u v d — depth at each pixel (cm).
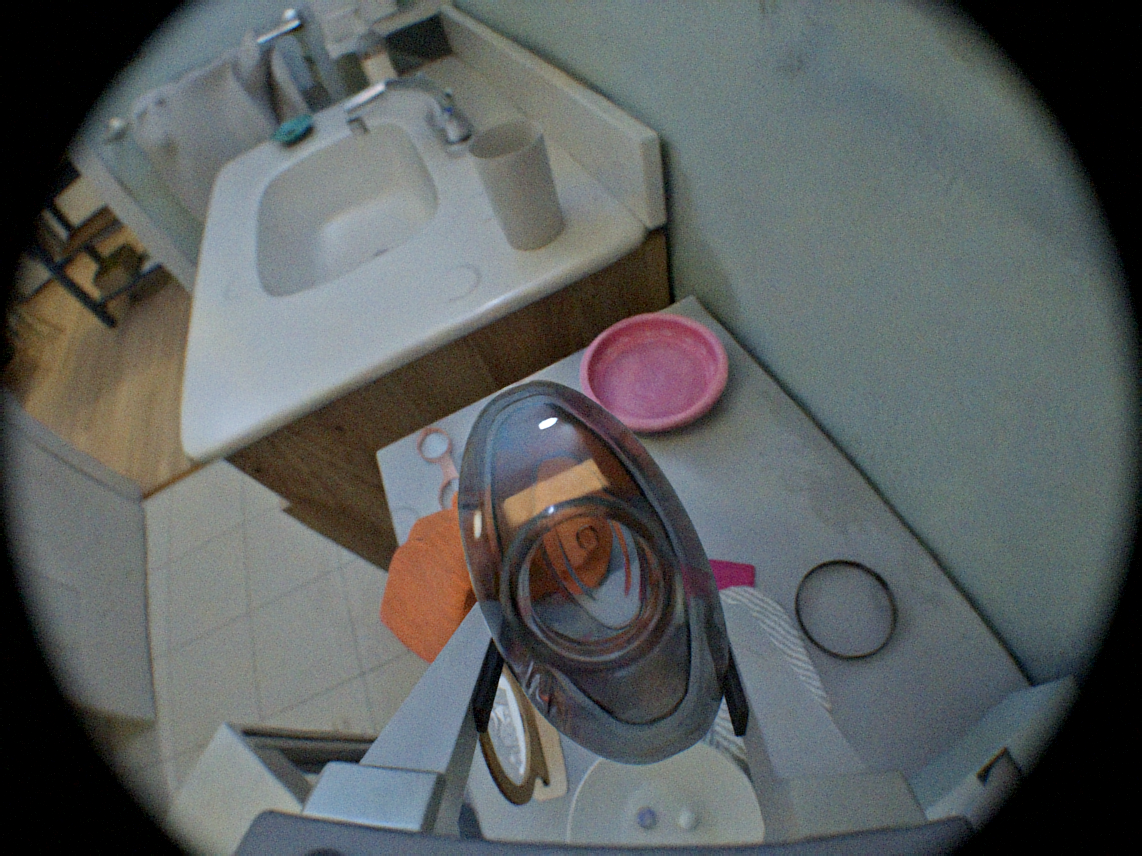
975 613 29.4
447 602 30.9
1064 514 21.3
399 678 113.7
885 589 31.4
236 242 66.2
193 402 48.8
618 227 48.3
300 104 93.9
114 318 240.9
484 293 47.3
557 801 29.2
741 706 8.8
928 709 27.3
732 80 29.7
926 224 22.1
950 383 25.4
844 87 22.3
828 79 22.9
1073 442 19.4
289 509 56.3
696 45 30.9
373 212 86.6
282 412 44.9
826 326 33.8
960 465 27.3
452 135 62.3
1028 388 20.7
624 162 44.3
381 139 80.6
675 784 28.0
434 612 32.5
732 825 25.6
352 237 84.7
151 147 85.8
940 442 28.2
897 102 20.1
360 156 82.0
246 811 41.7
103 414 200.4
